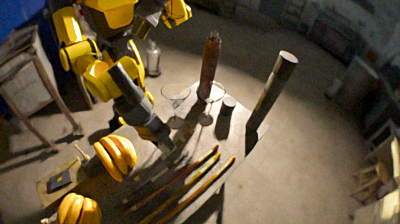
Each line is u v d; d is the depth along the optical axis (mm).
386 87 1263
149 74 2111
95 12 505
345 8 2858
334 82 2002
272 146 1556
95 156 562
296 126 1753
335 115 1948
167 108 751
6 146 1196
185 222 1064
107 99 352
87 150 574
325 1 3300
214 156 596
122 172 536
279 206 1139
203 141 648
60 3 373
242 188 1264
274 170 1376
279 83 475
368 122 1567
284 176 1331
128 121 399
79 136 1472
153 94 1941
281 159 1455
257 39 3407
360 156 1434
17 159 1143
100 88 330
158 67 2056
